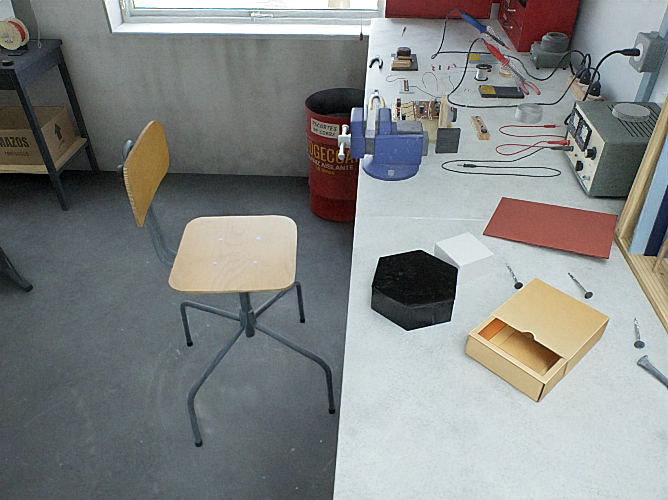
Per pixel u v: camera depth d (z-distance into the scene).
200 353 2.086
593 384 0.840
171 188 3.076
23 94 2.497
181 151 3.126
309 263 2.521
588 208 1.236
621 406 0.807
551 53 1.933
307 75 2.794
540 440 0.763
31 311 2.281
